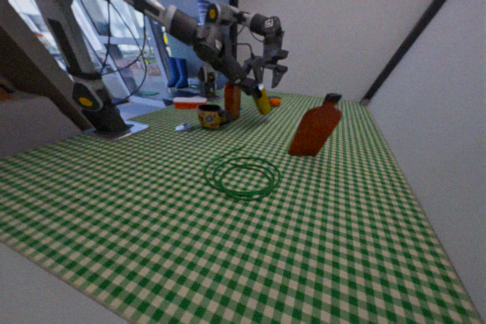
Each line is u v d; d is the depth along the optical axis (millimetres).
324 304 201
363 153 511
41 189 327
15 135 845
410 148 452
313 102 982
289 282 218
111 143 483
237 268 229
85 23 5762
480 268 217
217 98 906
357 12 756
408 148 459
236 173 399
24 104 829
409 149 454
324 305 200
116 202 310
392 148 533
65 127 1011
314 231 282
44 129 932
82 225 269
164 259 234
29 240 245
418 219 314
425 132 424
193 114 714
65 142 475
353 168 442
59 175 362
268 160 452
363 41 822
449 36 512
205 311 190
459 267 238
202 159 440
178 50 1930
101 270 219
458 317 198
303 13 820
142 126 564
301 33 881
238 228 279
